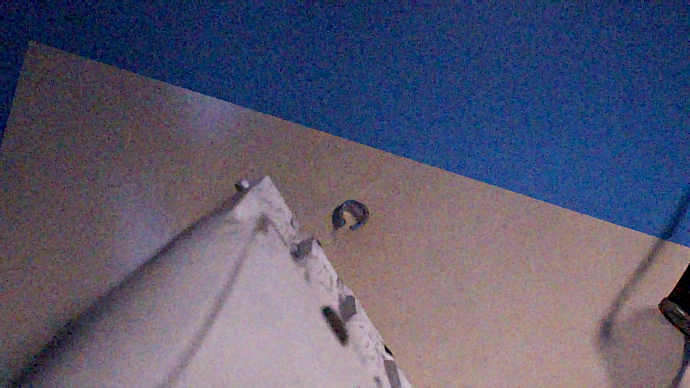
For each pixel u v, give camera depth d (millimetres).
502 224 222
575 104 224
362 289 212
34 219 182
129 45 182
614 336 243
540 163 223
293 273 62
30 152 179
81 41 179
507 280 226
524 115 219
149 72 185
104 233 187
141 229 190
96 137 183
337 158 203
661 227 242
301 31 194
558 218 228
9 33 173
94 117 182
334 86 200
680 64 233
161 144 188
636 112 231
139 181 188
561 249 230
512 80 216
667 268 245
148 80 184
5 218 180
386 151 208
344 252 208
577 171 228
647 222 240
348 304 132
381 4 200
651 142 235
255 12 190
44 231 183
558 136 224
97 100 181
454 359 225
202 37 187
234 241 60
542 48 217
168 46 185
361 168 205
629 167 234
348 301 134
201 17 186
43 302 186
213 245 57
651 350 249
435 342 222
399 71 205
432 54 207
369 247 210
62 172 182
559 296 233
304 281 66
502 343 230
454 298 222
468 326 225
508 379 233
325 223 205
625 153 232
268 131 196
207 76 189
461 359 226
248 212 73
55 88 178
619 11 223
